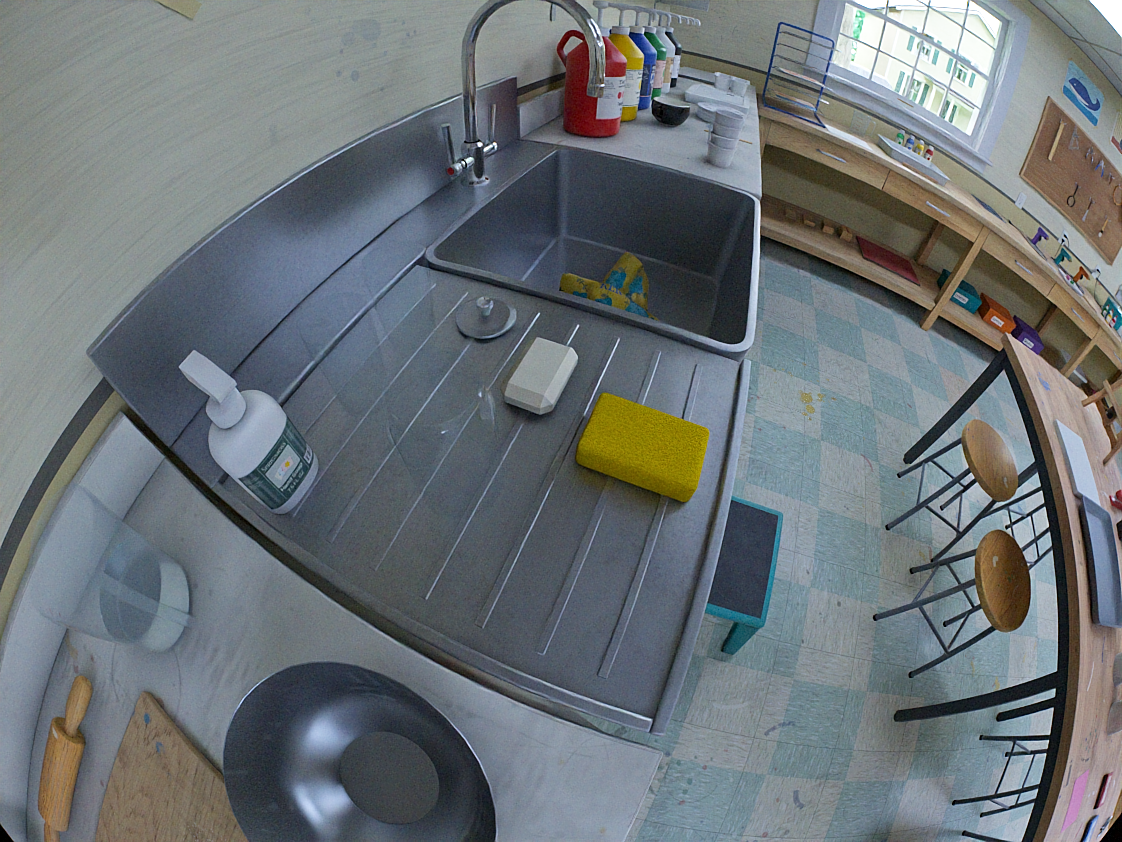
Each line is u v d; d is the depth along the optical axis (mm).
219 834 127
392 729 224
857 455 1441
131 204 240
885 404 1614
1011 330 1754
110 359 253
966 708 544
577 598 309
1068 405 690
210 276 349
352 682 214
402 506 349
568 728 240
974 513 1250
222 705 211
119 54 139
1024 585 621
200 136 282
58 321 197
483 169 696
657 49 1081
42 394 191
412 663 262
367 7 380
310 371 438
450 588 308
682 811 734
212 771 165
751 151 973
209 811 138
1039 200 1304
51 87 88
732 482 366
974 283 2029
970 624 954
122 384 273
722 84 1468
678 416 420
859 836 566
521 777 216
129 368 278
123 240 247
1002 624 573
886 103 1604
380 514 342
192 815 128
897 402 1626
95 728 141
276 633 260
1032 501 1253
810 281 2166
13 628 112
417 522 341
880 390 1667
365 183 525
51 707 121
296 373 425
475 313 486
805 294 2077
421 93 575
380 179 549
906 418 1569
